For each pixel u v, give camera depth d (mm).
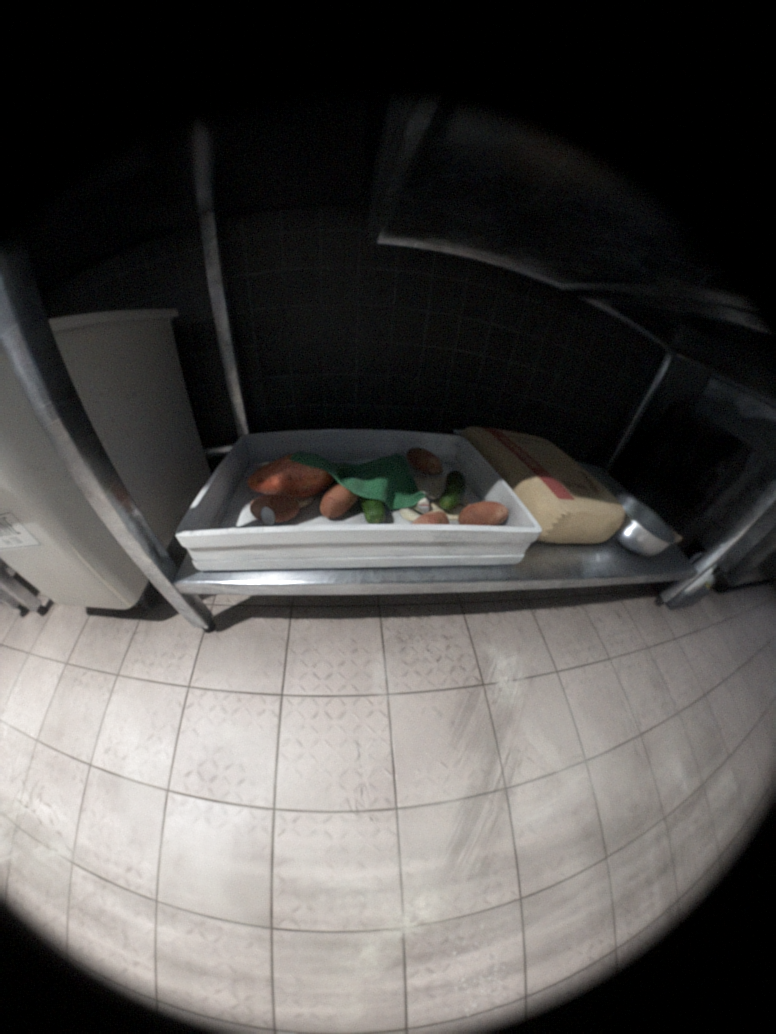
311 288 474
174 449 578
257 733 411
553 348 546
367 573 411
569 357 555
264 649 524
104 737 357
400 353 619
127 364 349
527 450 524
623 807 263
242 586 398
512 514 431
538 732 400
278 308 509
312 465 437
